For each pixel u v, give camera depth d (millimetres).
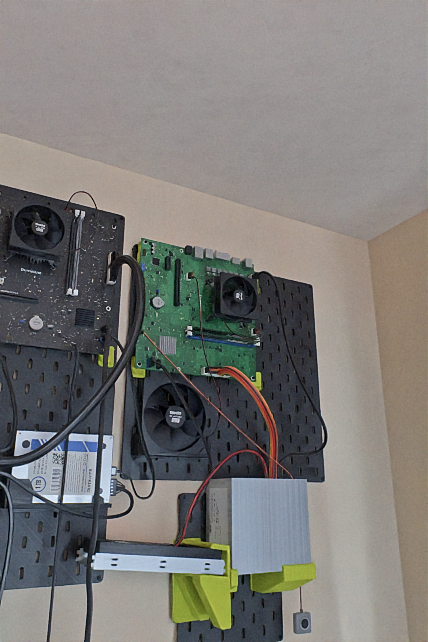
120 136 943
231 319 970
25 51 763
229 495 841
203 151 984
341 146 971
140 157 1001
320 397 1115
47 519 782
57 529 750
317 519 1026
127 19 712
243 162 1017
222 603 774
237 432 994
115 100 858
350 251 1290
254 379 1005
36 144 960
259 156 999
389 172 1049
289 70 798
